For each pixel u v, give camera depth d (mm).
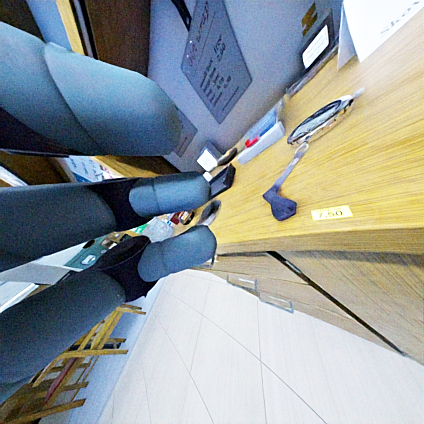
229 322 959
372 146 121
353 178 114
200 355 1013
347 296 254
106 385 1858
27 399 2089
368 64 199
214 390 849
